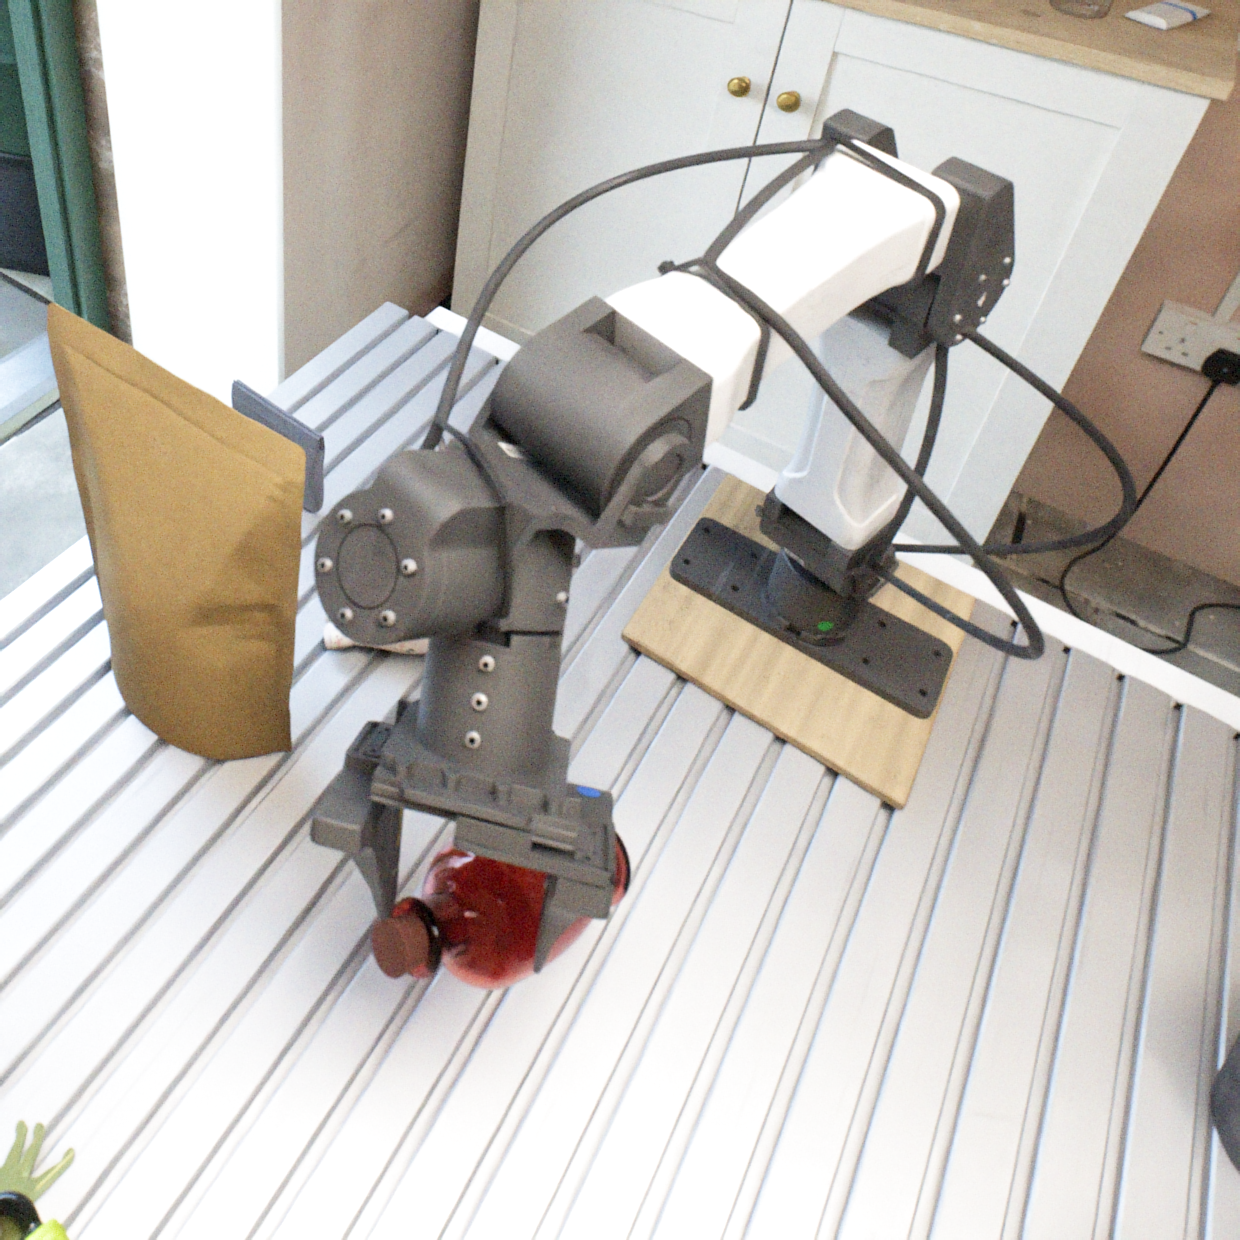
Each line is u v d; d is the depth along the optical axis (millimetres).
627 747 743
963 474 1669
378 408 1017
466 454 439
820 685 778
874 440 457
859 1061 595
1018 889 675
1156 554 1868
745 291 465
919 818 710
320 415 1006
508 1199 539
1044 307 1490
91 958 621
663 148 1748
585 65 1768
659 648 799
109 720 745
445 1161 551
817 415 677
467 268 2109
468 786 424
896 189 518
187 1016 599
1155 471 1815
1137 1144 569
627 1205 539
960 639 816
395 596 392
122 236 2046
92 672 774
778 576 804
